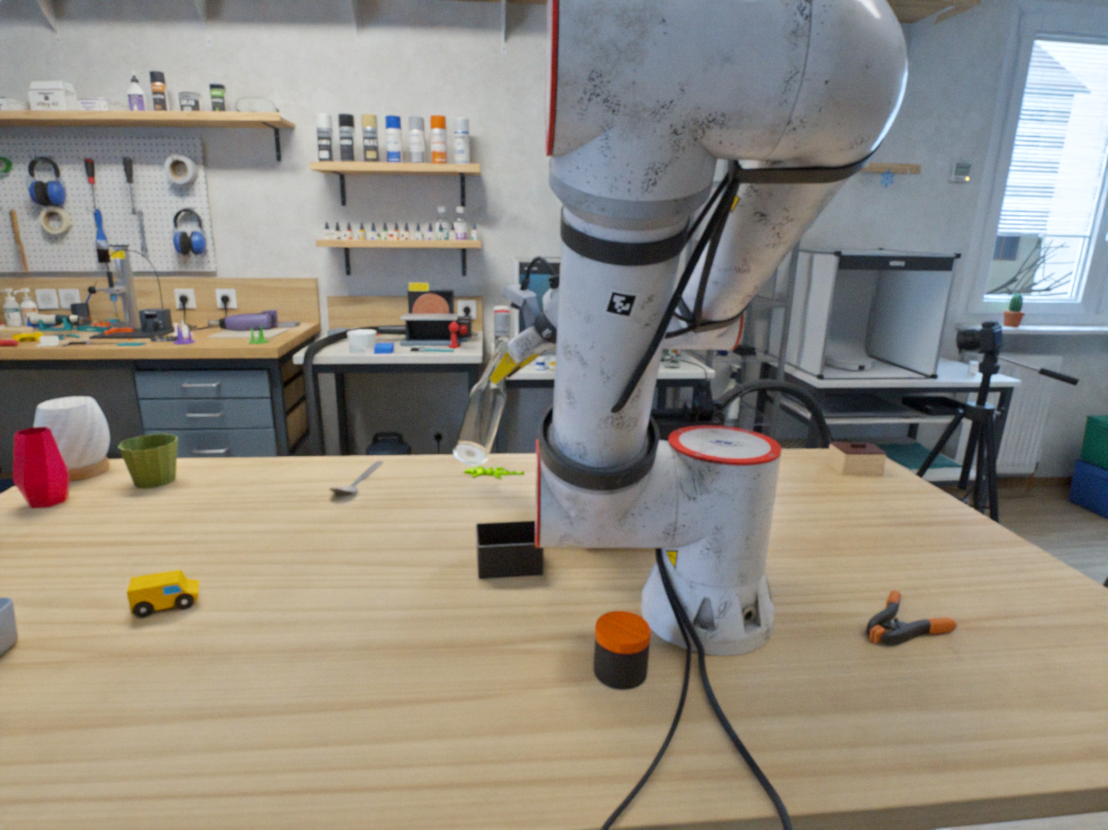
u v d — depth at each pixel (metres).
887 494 1.052
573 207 0.412
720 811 0.472
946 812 0.483
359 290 2.806
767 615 0.666
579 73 0.338
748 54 0.334
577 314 0.478
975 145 2.828
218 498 1.003
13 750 0.513
